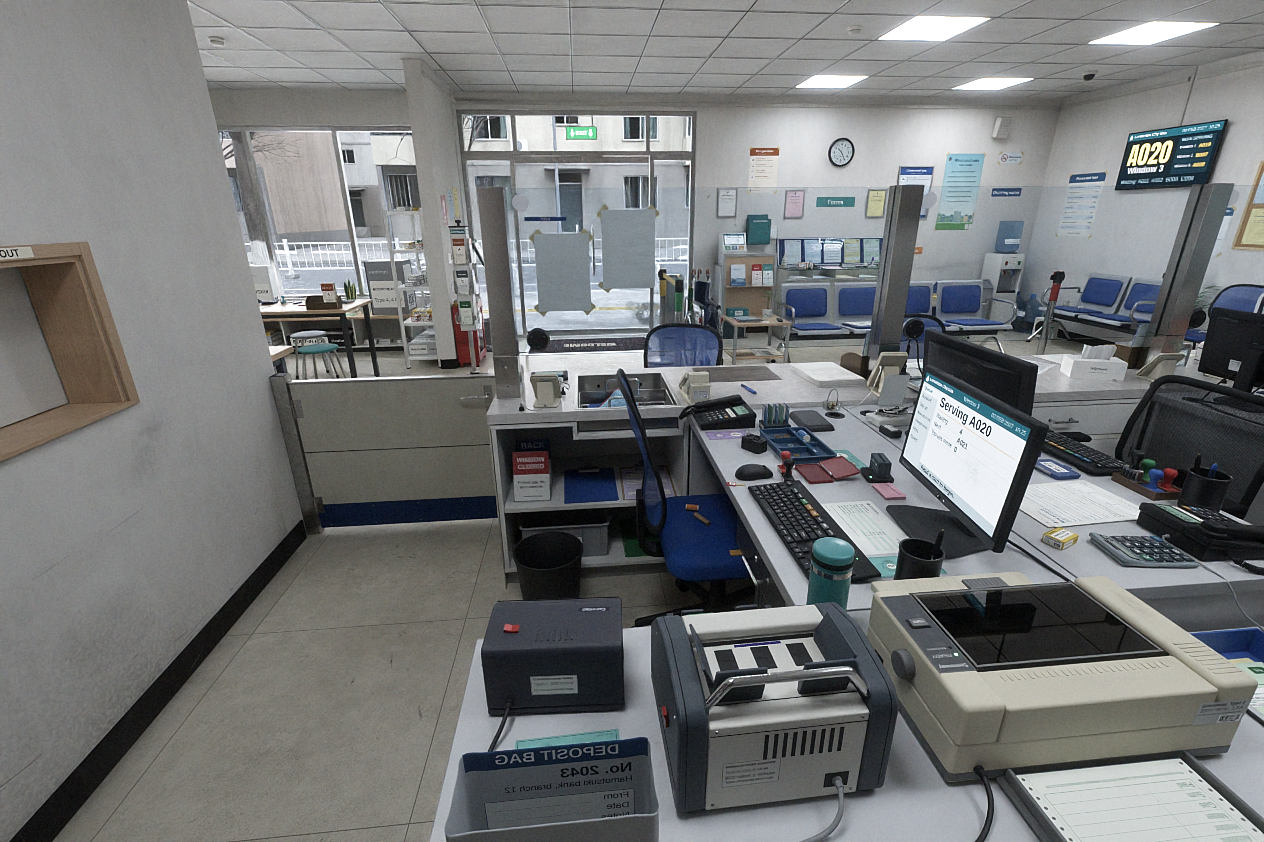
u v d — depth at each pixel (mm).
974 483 1198
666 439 2739
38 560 1446
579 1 3623
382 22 3983
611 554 2460
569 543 2269
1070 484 1577
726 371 2672
